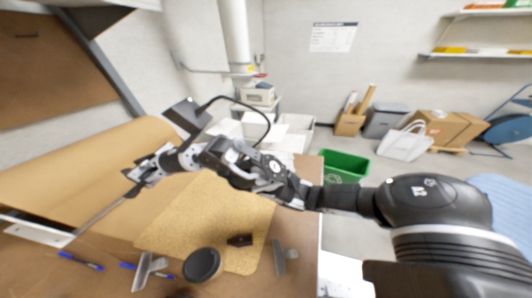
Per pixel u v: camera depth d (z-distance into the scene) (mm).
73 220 419
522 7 1301
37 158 400
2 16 380
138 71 711
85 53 525
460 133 1912
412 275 134
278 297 322
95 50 528
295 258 380
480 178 1116
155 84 799
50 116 483
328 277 655
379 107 2028
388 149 1975
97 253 387
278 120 1935
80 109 560
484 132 2043
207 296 322
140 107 705
